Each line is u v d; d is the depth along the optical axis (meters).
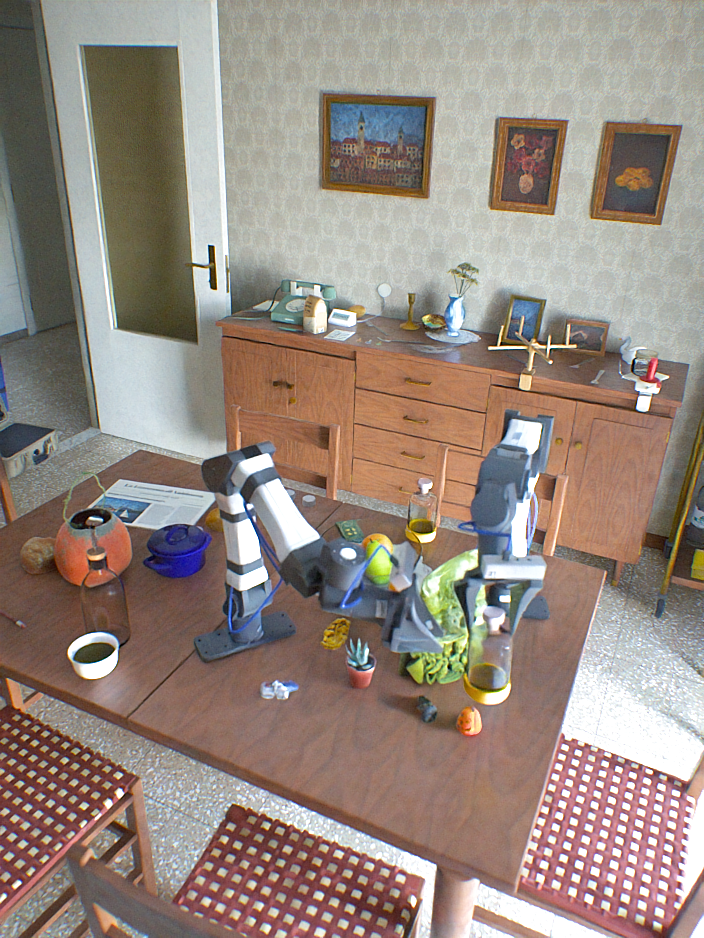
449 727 1.299
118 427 4.095
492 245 3.054
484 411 2.859
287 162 3.289
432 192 3.071
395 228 3.201
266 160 3.328
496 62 2.775
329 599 1.159
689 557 2.926
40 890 1.797
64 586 1.627
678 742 2.285
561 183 2.848
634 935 1.296
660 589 3.007
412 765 1.222
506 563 1.070
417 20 2.832
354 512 1.958
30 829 1.435
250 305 3.676
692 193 2.677
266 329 3.130
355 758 1.231
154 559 1.664
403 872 1.381
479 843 1.098
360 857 1.408
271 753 1.235
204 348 3.617
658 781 1.590
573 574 1.734
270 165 3.330
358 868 1.385
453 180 3.016
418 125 2.978
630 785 1.576
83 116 3.371
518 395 2.773
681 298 2.832
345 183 3.197
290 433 2.333
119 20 3.108
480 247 3.079
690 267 2.776
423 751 1.249
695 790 1.549
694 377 2.927
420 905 1.350
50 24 3.255
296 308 3.218
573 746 1.667
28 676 1.378
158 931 0.939
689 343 2.885
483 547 1.161
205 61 3.019
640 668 2.580
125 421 4.052
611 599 2.935
